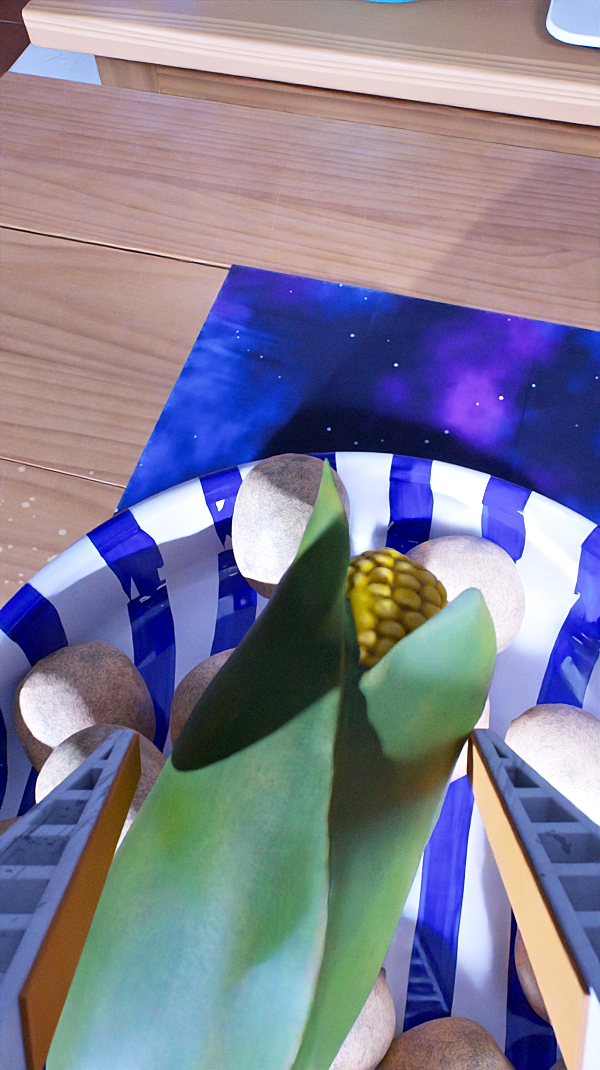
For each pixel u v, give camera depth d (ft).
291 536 0.821
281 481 0.835
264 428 1.244
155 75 1.940
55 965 0.361
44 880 0.393
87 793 0.468
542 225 1.468
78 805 0.463
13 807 0.930
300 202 1.521
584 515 1.148
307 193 1.533
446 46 1.659
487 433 1.227
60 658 0.862
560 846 0.430
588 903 0.397
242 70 1.752
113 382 1.306
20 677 0.913
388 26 1.704
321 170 1.567
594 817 0.778
